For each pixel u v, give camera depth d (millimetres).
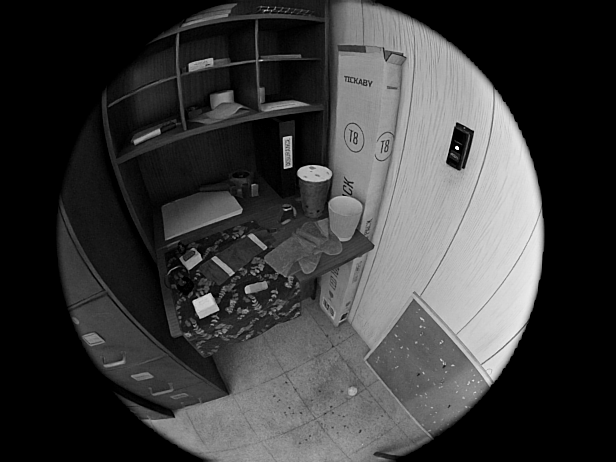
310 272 633
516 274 372
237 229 781
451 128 440
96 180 375
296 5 519
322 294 1292
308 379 1068
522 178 301
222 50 655
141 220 630
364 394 986
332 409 935
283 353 1180
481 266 484
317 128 775
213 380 846
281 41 716
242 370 1095
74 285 267
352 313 1241
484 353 489
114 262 400
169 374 599
